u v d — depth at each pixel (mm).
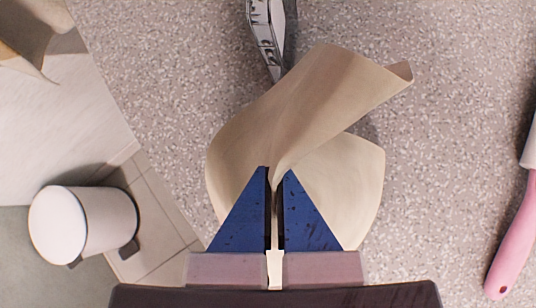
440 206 275
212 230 294
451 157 278
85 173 1140
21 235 892
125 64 320
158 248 1225
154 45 319
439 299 66
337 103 98
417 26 293
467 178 275
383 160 260
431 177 279
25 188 914
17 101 612
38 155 833
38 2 389
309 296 68
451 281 267
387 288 68
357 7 301
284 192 110
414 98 287
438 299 66
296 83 151
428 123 284
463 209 273
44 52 539
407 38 293
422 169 280
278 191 112
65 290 927
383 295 67
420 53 290
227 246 94
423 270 271
